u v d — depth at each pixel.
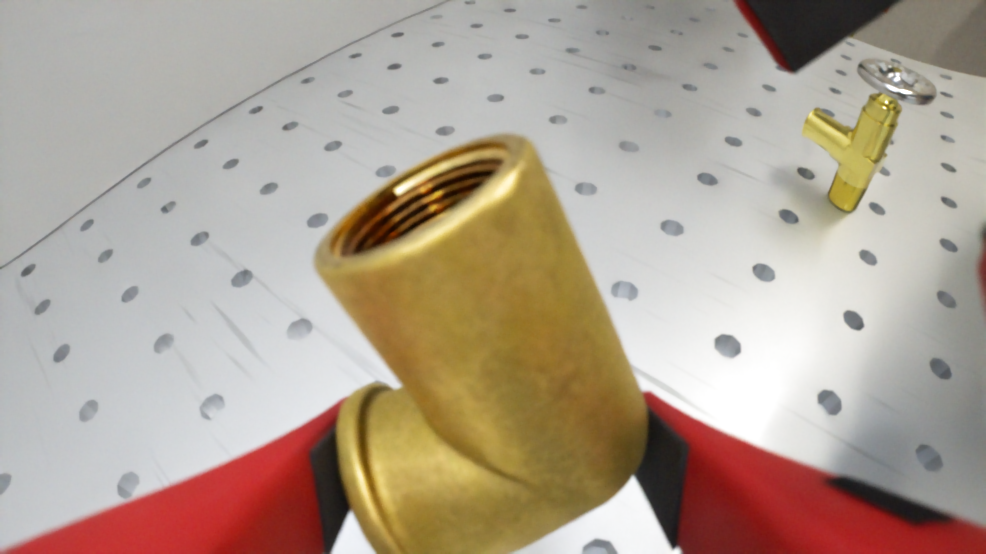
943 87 0.372
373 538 0.074
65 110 0.261
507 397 0.065
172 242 0.267
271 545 0.056
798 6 0.058
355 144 0.317
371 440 0.083
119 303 0.237
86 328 0.226
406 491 0.077
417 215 0.083
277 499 0.060
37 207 0.271
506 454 0.072
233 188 0.296
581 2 0.482
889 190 0.269
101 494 0.166
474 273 0.057
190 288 0.242
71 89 0.259
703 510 0.065
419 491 0.076
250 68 0.367
